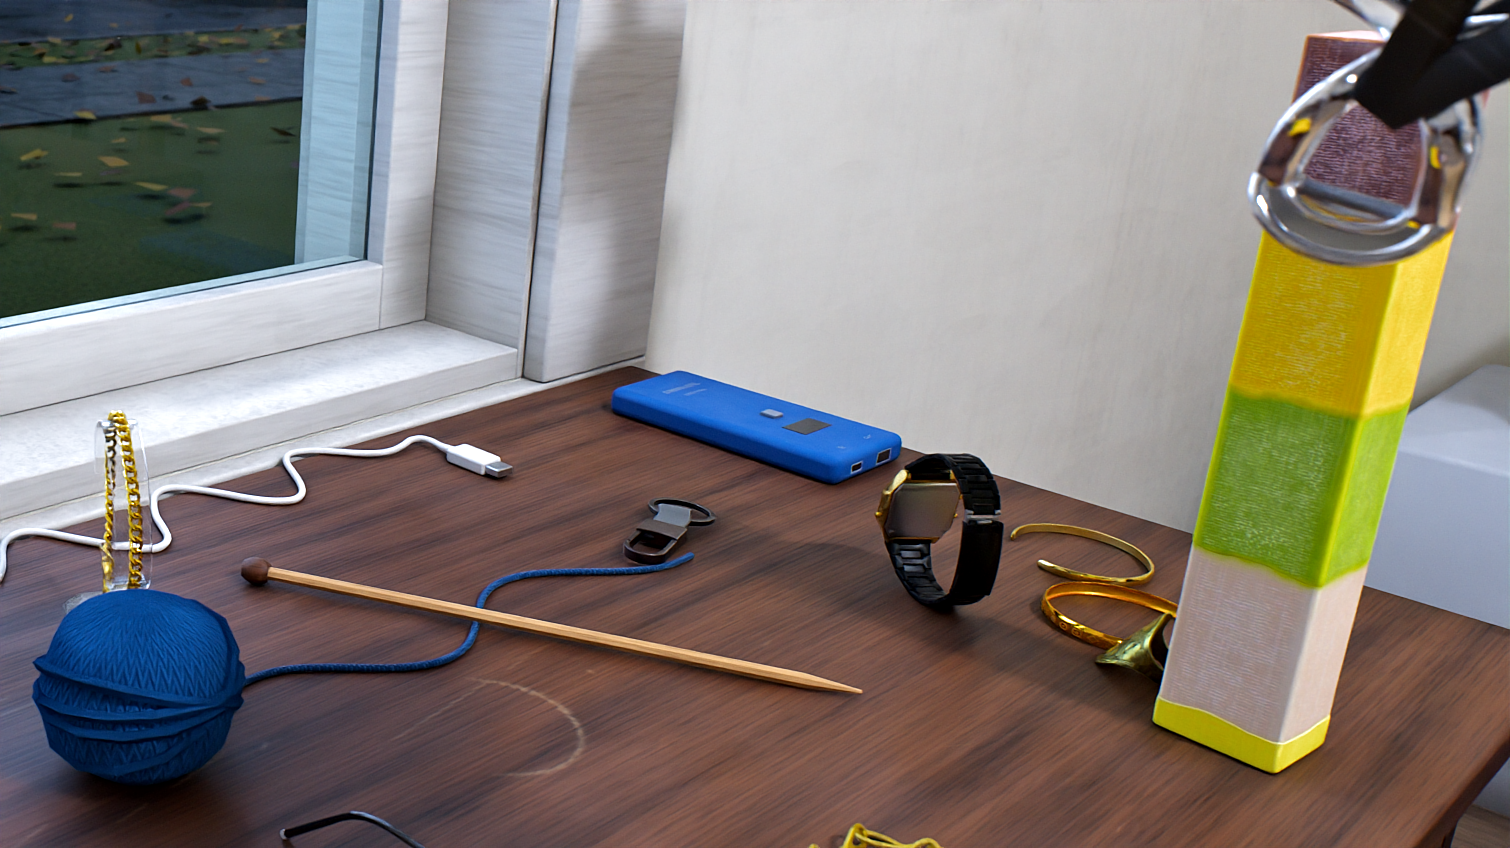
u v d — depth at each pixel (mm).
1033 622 642
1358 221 326
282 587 661
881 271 1208
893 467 812
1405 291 490
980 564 626
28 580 664
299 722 555
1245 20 1554
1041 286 1400
